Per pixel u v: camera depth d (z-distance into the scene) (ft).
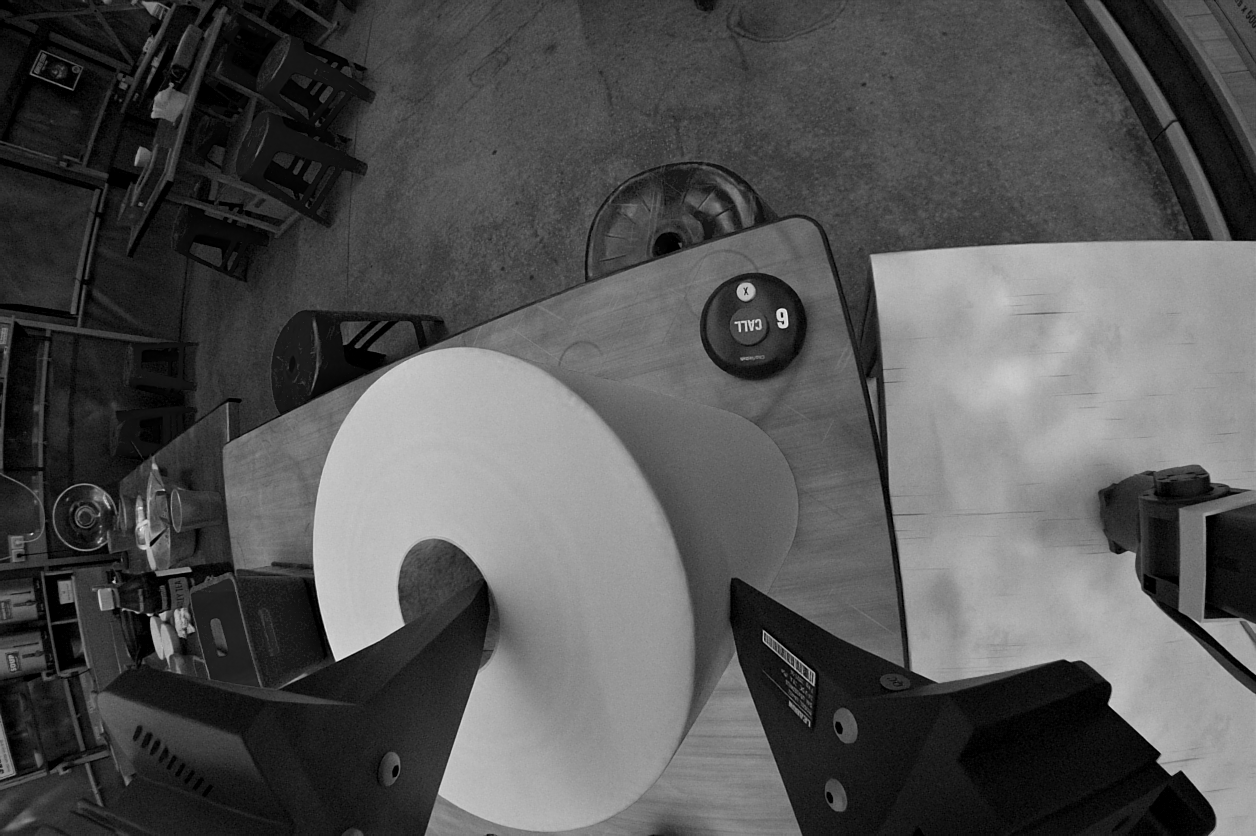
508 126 4.665
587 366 1.222
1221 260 0.777
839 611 0.949
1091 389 0.965
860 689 0.218
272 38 7.393
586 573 0.330
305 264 6.234
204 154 6.227
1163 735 0.771
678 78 3.876
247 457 2.027
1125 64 2.158
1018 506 1.038
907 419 1.173
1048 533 0.998
